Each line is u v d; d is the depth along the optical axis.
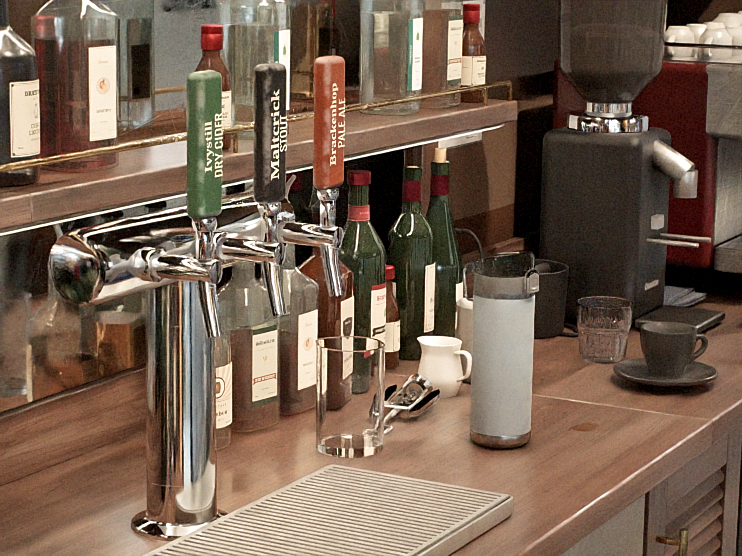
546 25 3.624
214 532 2.048
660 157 3.167
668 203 3.417
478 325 2.454
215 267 1.920
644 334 2.799
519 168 3.583
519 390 2.457
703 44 3.366
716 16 4.079
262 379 2.530
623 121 3.156
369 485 2.226
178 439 2.093
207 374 2.096
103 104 2.158
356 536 2.042
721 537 2.849
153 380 2.094
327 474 2.266
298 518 2.100
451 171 3.328
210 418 2.109
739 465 2.885
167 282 2.035
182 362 2.077
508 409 2.456
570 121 3.203
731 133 3.340
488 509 2.149
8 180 2.034
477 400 2.471
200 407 2.095
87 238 1.917
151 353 2.091
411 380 2.679
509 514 2.188
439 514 2.122
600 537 2.388
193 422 2.093
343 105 2.122
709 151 3.367
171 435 2.093
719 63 3.360
